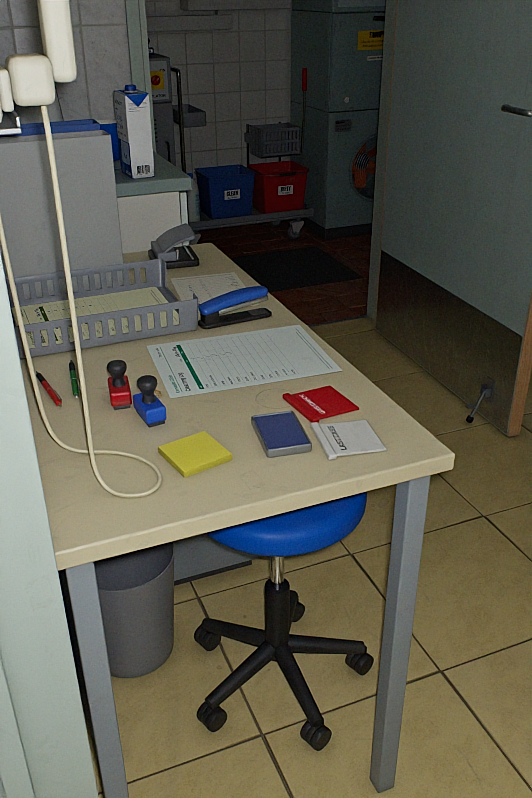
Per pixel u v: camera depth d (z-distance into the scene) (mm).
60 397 1206
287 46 4298
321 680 1647
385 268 3083
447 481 2296
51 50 744
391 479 1046
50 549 759
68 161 1506
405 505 1102
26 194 1502
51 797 920
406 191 2829
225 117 4345
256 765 1471
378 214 3163
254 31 4194
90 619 968
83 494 993
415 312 2919
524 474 2322
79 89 2425
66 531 926
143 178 1861
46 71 747
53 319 1476
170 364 1324
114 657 1617
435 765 1468
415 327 2938
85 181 1536
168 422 1152
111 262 1632
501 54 2203
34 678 826
